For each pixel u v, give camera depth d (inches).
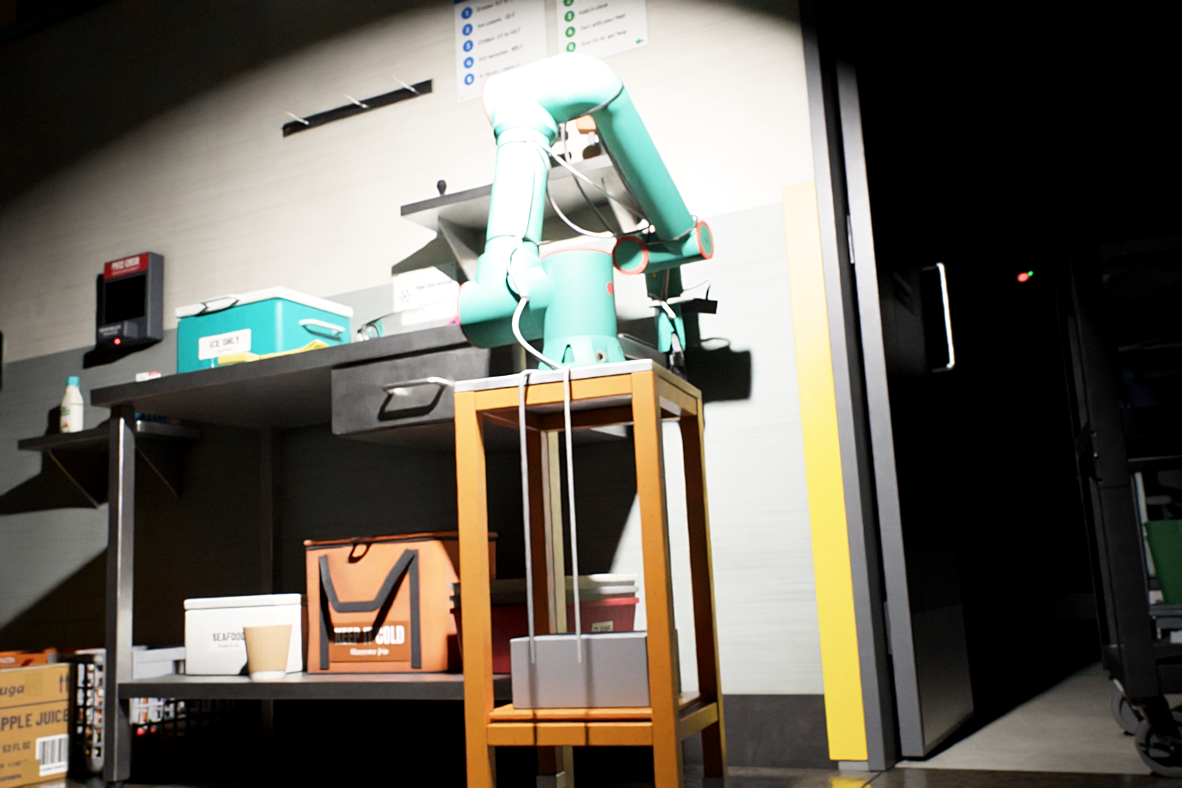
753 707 91.65
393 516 111.29
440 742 105.31
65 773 104.21
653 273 89.64
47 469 136.67
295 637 96.57
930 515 104.04
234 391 95.91
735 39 100.16
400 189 116.13
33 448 125.81
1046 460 249.05
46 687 103.57
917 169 275.30
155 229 132.96
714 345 97.40
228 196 127.88
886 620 91.46
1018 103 240.71
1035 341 231.47
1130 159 252.66
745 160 98.22
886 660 90.62
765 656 91.82
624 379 61.76
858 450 90.92
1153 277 85.47
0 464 141.01
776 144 97.04
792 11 97.90
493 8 113.27
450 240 105.93
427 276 112.93
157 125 135.12
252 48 129.08
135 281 129.90
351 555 91.99
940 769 85.64
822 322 92.94
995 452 254.31
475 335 71.73
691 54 102.06
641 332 99.14
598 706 61.82
